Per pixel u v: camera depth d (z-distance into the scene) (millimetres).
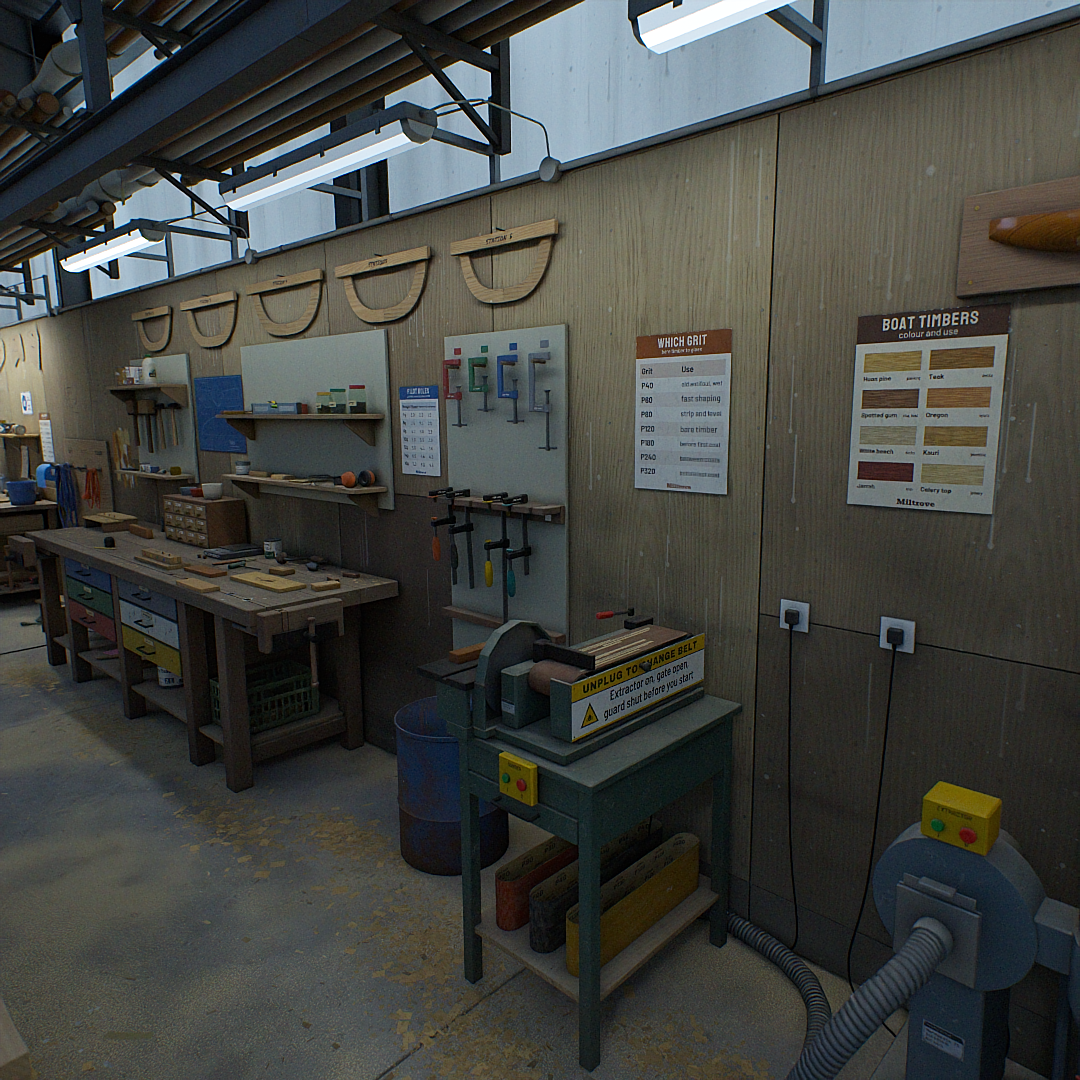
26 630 6017
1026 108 1721
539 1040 2072
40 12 6095
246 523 4512
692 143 2275
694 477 2402
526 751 2019
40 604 5926
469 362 2950
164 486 5263
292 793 3406
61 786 3506
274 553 4062
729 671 2408
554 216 2661
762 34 2331
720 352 2289
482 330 2971
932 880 1562
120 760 3755
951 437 1894
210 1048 2064
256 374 4169
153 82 2465
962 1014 1658
